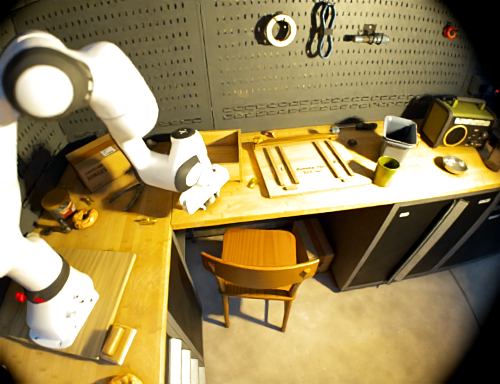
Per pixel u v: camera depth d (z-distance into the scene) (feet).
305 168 3.303
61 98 1.021
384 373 4.030
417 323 4.575
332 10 2.850
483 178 3.055
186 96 3.564
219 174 2.746
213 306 5.187
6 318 2.096
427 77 3.631
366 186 3.085
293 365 4.305
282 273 2.820
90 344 1.906
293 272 2.848
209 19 2.890
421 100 3.929
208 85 3.484
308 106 3.867
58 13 2.590
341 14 2.947
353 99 3.820
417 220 3.445
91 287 2.223
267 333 4.744
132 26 2.841
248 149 3.781
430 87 3.761
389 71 3.798
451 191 2.977
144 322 2.088
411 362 4.083
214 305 5.201
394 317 4.723
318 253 5.046
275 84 3.568
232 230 4.719
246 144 3.877
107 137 3.539
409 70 3.538
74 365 1.834
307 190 3.016
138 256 2.565
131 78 1.365
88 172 3.111
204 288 5.479
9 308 2.172
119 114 1.427
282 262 4.192
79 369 1.813
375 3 2.853
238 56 3.243
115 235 2.773
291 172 3.214
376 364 4.160
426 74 3.593
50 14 2.577
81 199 3.221
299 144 3.695
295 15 2.933
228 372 4.294
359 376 4.056
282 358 4.405
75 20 2.686
